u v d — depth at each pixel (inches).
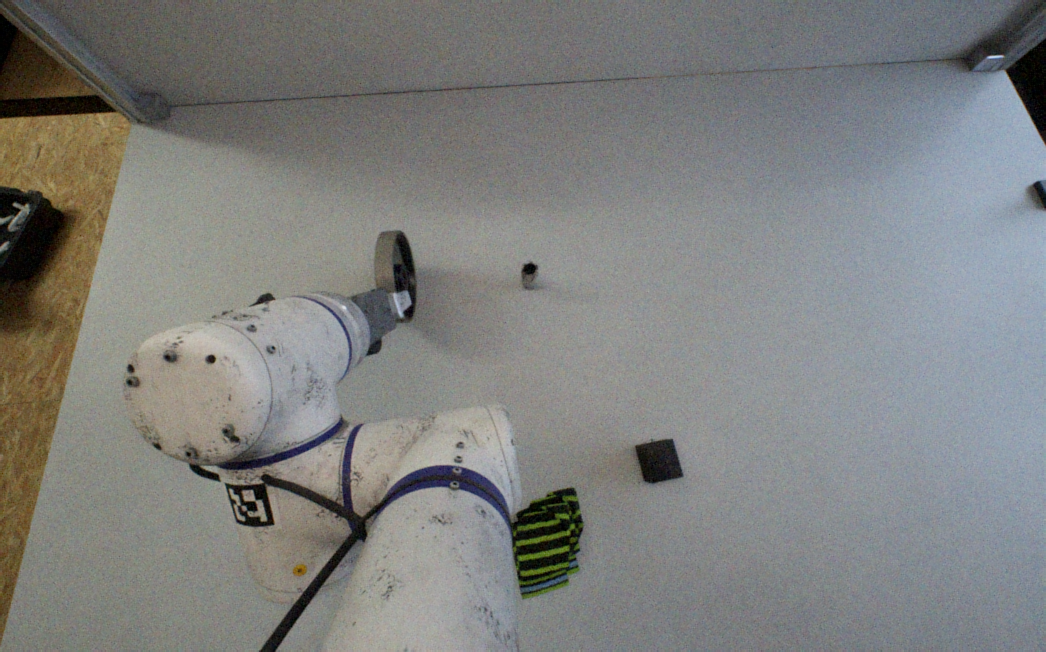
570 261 31.26
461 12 29.95
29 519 53.06
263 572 13.61
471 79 35.34
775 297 30.39
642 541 25.64
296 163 33.88
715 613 24.51
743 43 34.03
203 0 27.92
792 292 30.50
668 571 25.16
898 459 27.05
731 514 26.09
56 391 57.88
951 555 25.40
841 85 36.21
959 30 34.38
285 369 12.26
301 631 24.26
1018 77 65.57
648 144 34.40
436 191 33.08
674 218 32.34
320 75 33.90
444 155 34.09
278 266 31.16
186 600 24.73
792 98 35.80
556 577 24.87
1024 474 26.77
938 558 25.35
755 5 31.08
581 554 25.43
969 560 25.31
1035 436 27.47
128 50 30.76
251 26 29.78
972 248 31.54
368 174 33.56
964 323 29.78
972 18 33.44
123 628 24.31
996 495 26.40
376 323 20.35
